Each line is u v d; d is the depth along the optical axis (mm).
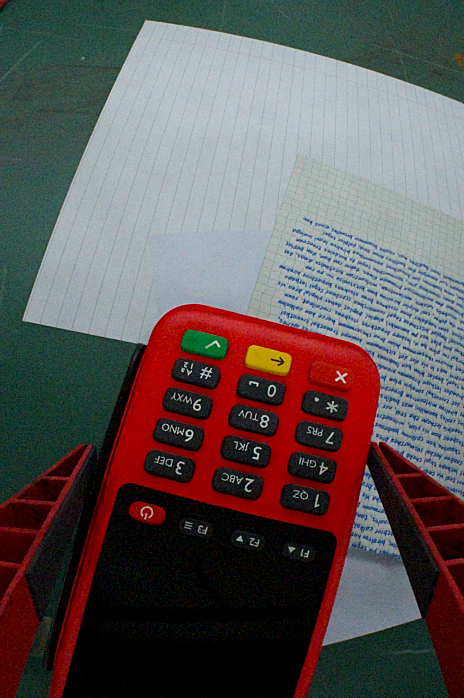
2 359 248
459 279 300
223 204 294
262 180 305
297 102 335
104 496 161
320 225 297
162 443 165
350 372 175
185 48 342
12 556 130
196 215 289
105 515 158
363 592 231
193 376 172
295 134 323
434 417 266
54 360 251
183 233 283
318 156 318
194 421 168
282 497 159
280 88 338
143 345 186
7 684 92
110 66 327
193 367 173
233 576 152
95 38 338
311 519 159
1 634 94
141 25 349
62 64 324
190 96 323
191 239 283
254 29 363
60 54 327
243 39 355
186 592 150
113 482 161
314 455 164
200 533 156
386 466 160
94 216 281
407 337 279
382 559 238
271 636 147
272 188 303
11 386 244
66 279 266
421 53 388
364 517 243
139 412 169
